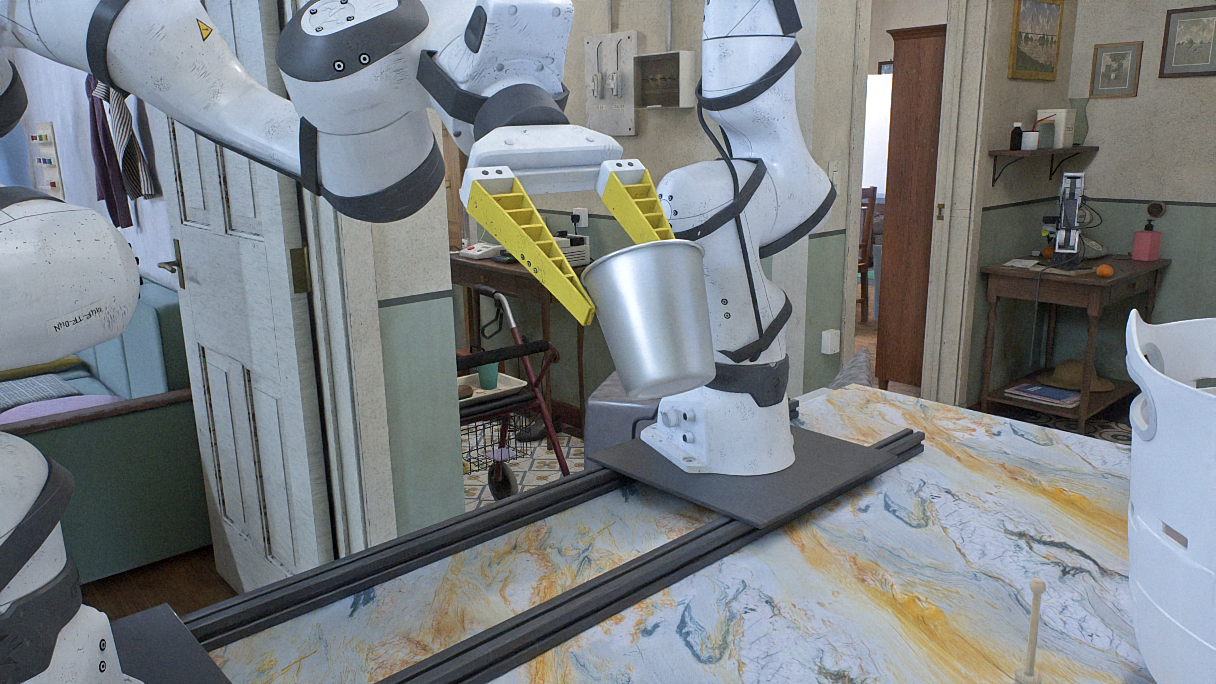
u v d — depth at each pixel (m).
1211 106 3.714
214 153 2.127
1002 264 3.837
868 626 0.817
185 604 2.601
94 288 0.562
